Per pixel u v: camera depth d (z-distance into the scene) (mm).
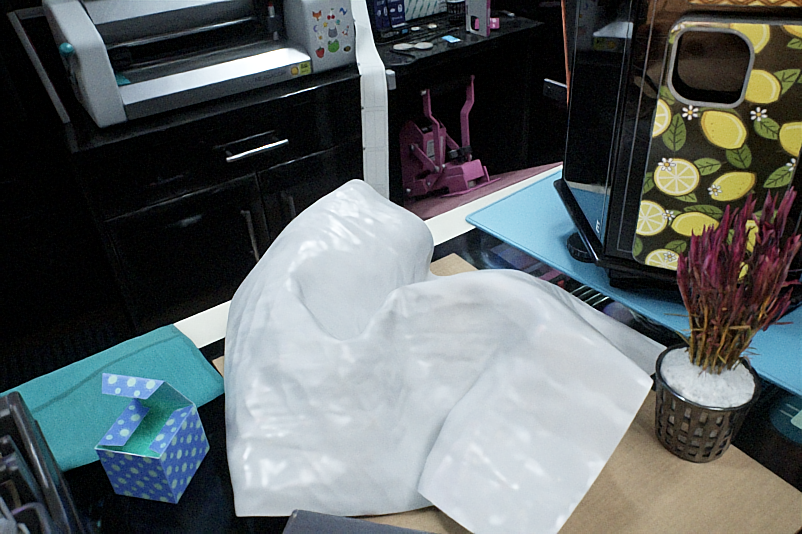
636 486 351
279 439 343
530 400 327
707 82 375
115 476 363
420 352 391
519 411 327
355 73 1320
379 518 345
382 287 453
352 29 1305
